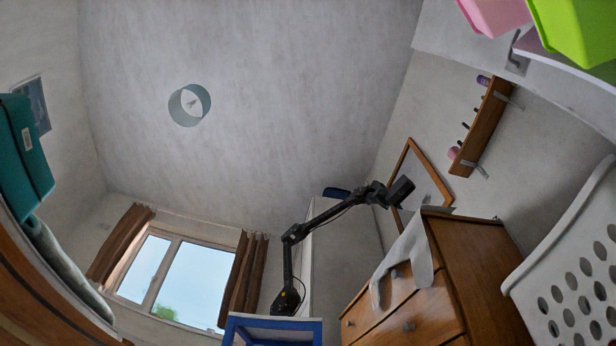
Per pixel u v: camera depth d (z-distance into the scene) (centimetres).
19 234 32.1
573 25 9.6
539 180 54.9
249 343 88.9
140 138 228.6
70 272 58.2
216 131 222.5
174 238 268.7
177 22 161.1
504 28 24.8
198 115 212.9
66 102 168.7
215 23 164.0
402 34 163.7
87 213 232.8
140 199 284.5
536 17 16.7
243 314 75.2
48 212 159.2
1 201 25.6
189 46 174.5
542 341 19.0
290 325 71.9
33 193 41.0
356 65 182.4
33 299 30.5
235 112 210.8
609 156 15.1
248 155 237.1
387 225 176.1
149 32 163.8
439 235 57.2
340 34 168.5
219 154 237.6
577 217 20.0
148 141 230.7
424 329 46.1
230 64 185.1
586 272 24.4
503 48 56.0
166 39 169.3
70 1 118.6
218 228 282.4
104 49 167.3
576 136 39.6
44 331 30.9
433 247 54.4
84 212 226.3
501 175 74.6
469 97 99.9
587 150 35.1
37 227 45.0
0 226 22.9
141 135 226.4
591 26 7.8
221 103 205.8
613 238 18.7
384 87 191.5
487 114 77.2
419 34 122.9
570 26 10.2
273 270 250.8
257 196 267.9
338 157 234.2
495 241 58.5
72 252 182.4
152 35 165.8
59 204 178.1
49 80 134.1
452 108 114.8
